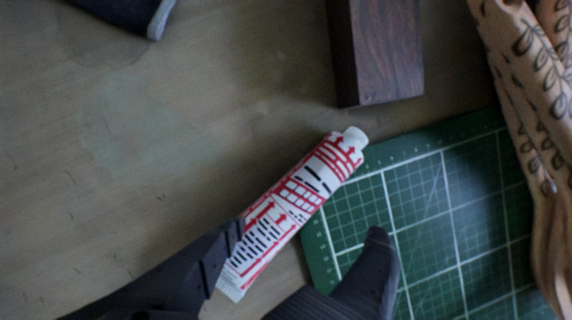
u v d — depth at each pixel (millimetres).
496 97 178
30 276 138
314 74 151
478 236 191
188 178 146
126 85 133
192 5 133
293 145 155
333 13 137
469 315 202
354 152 133
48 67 125
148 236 147
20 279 137
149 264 149
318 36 148
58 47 124
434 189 176
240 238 110
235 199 153
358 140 139
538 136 155
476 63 171
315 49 149
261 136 150
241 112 146
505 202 191
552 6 160
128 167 139
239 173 151
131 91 133
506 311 209
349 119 160
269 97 148
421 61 130
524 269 205
